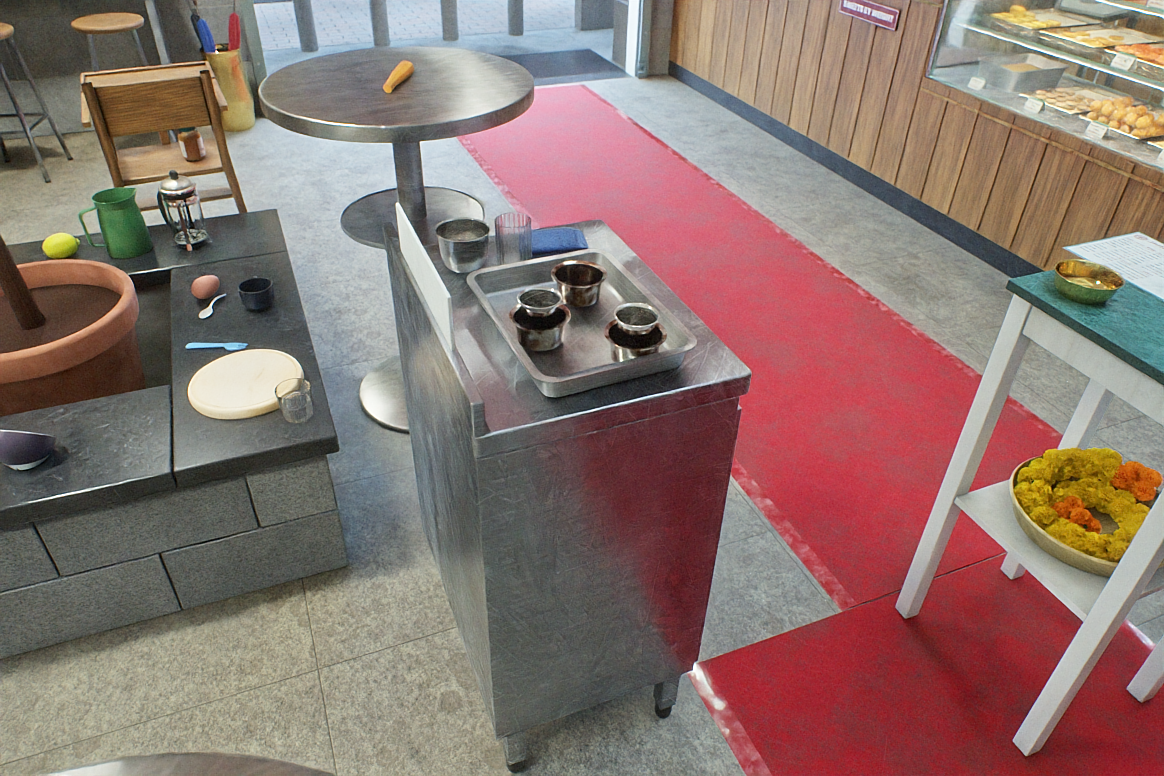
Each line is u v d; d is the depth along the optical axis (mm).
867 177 4126
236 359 2020
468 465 1226
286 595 2034
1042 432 2607
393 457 2457
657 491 1342
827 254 3588
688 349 1240
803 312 3177
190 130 2799
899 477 2422
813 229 3789
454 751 1715
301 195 3987
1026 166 3266
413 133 1878
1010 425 2632
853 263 3524
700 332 1364
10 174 4134
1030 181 3258
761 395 2737
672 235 3699
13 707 1773
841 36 4088
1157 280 1501
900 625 1991
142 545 1837
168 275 2450
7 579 1755
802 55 4395
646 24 5479
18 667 1853
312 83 2103
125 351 2113
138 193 3972
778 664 1896
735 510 2305
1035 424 2638
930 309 3223
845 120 4190
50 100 4498
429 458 1625
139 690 1813
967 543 2214
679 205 3966
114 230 2427
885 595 2070
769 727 1768
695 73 5443
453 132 1912
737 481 2399
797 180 4261
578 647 1505
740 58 4924
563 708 1601
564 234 1589
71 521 1735
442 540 1706
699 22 5260
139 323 2509
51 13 4284
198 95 2650
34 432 1820
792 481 2399
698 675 1869
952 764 1707
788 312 3175
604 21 6800
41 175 4130
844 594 2065
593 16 6742
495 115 1965
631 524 1364
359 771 1676
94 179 4100
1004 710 1810
